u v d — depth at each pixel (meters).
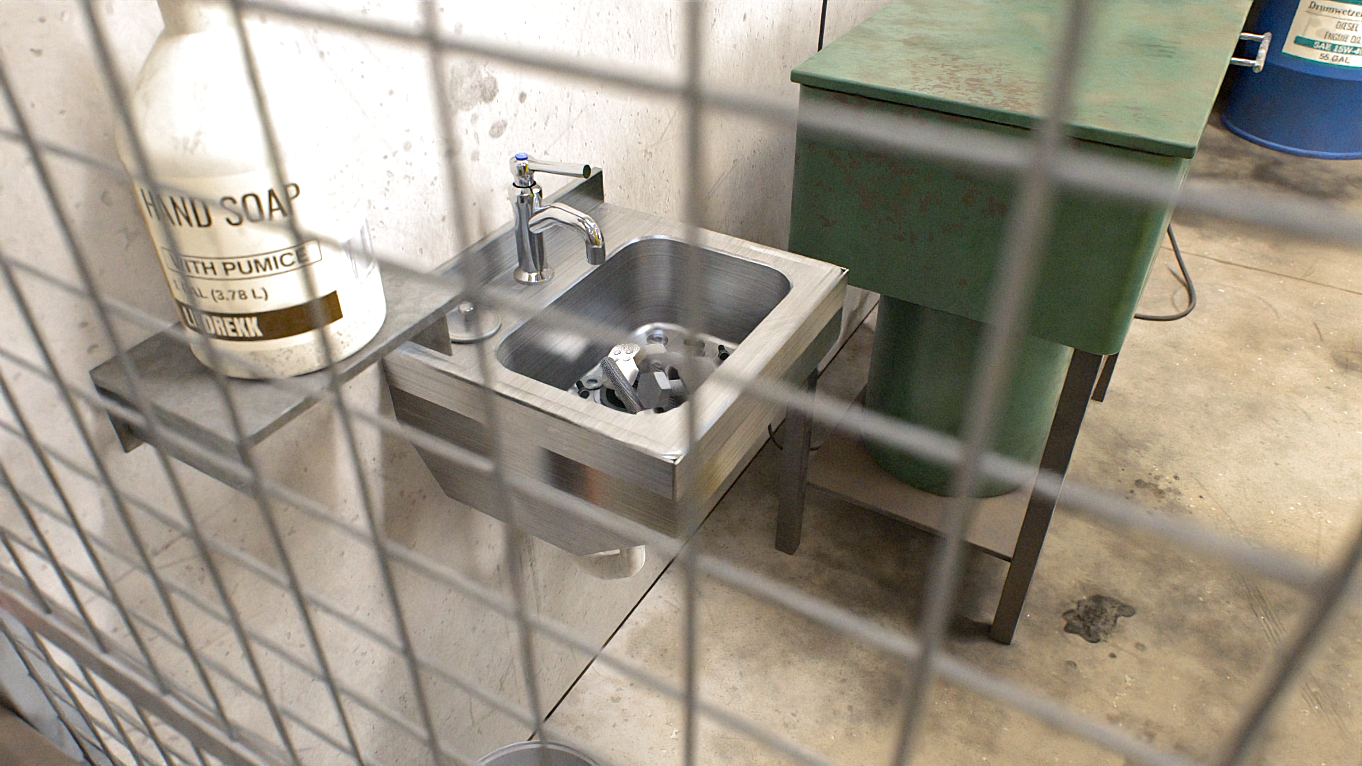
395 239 0.970
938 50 1.421
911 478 1.828
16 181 0.641
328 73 0.836
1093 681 1.695
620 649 1.753
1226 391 2.372
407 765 1.292
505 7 1.006
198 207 0.625
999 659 1.733
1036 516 1.573
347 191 0.687
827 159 1.404
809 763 0.219
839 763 1.570
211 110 0.607
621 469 0.894
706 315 1.214
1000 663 1.726
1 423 0.396
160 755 0.906
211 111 0.607
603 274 1.148
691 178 0.146
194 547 0.867
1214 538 0.137
